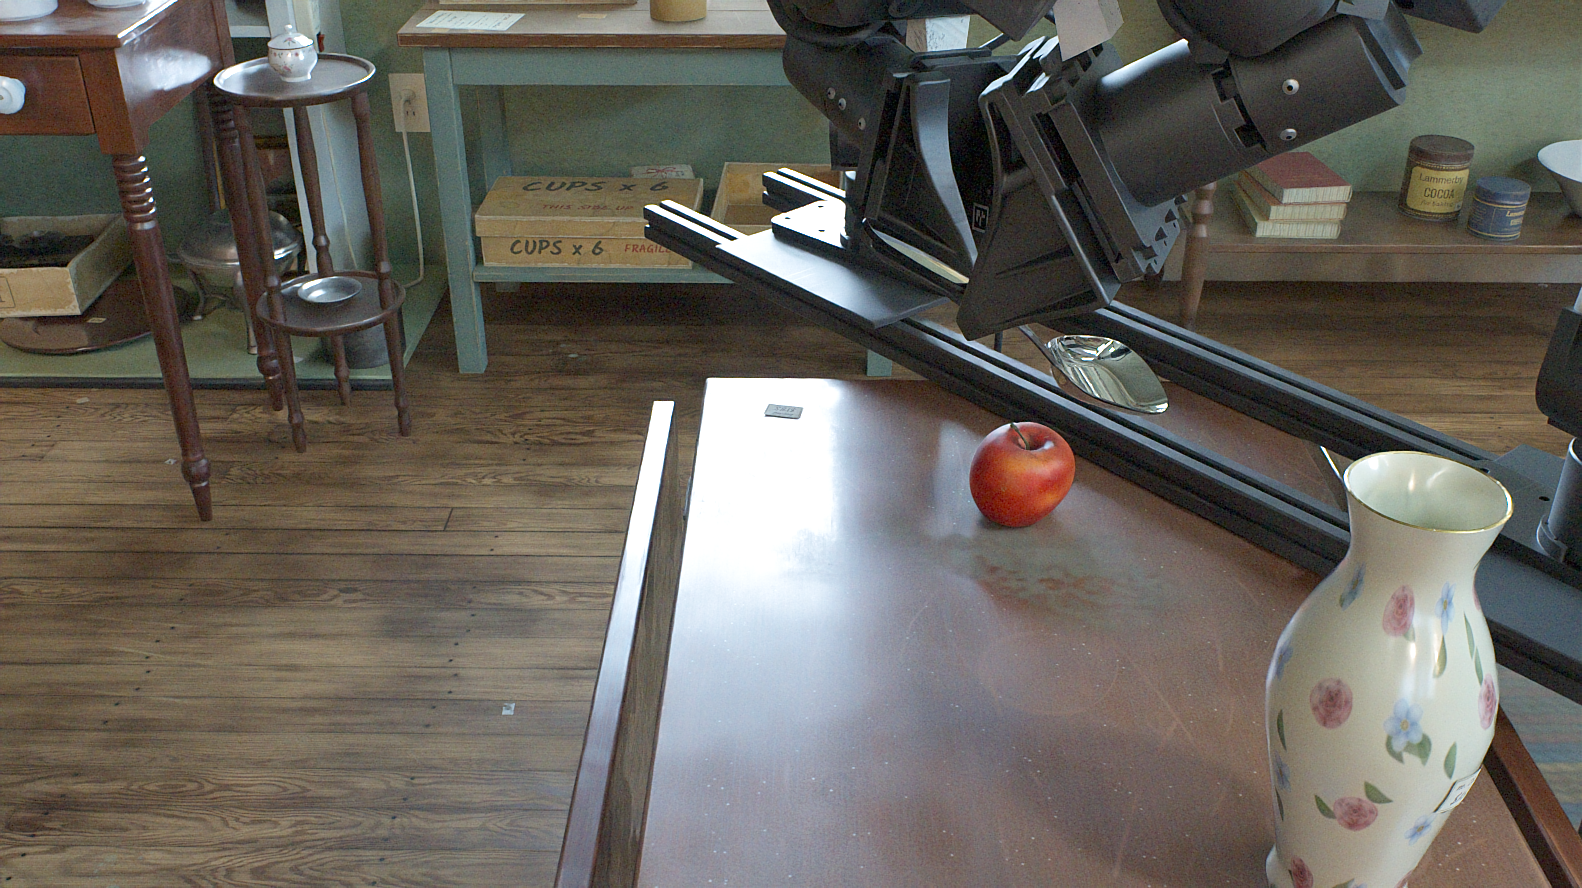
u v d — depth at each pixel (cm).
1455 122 300.4
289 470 249.5
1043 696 82.4
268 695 199.4
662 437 111.4
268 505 240.1
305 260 294.8
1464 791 63.1
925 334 114.6
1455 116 299.8
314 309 247.3
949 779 76.8
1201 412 110.3
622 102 301.4
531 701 198.2
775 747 78.9
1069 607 89.5
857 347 288.9
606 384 275.9
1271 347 288.7
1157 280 309.3
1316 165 285.7
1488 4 56.5
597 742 82.3
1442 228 282.6
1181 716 81.0
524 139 305.4
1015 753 78.4
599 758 81.2
